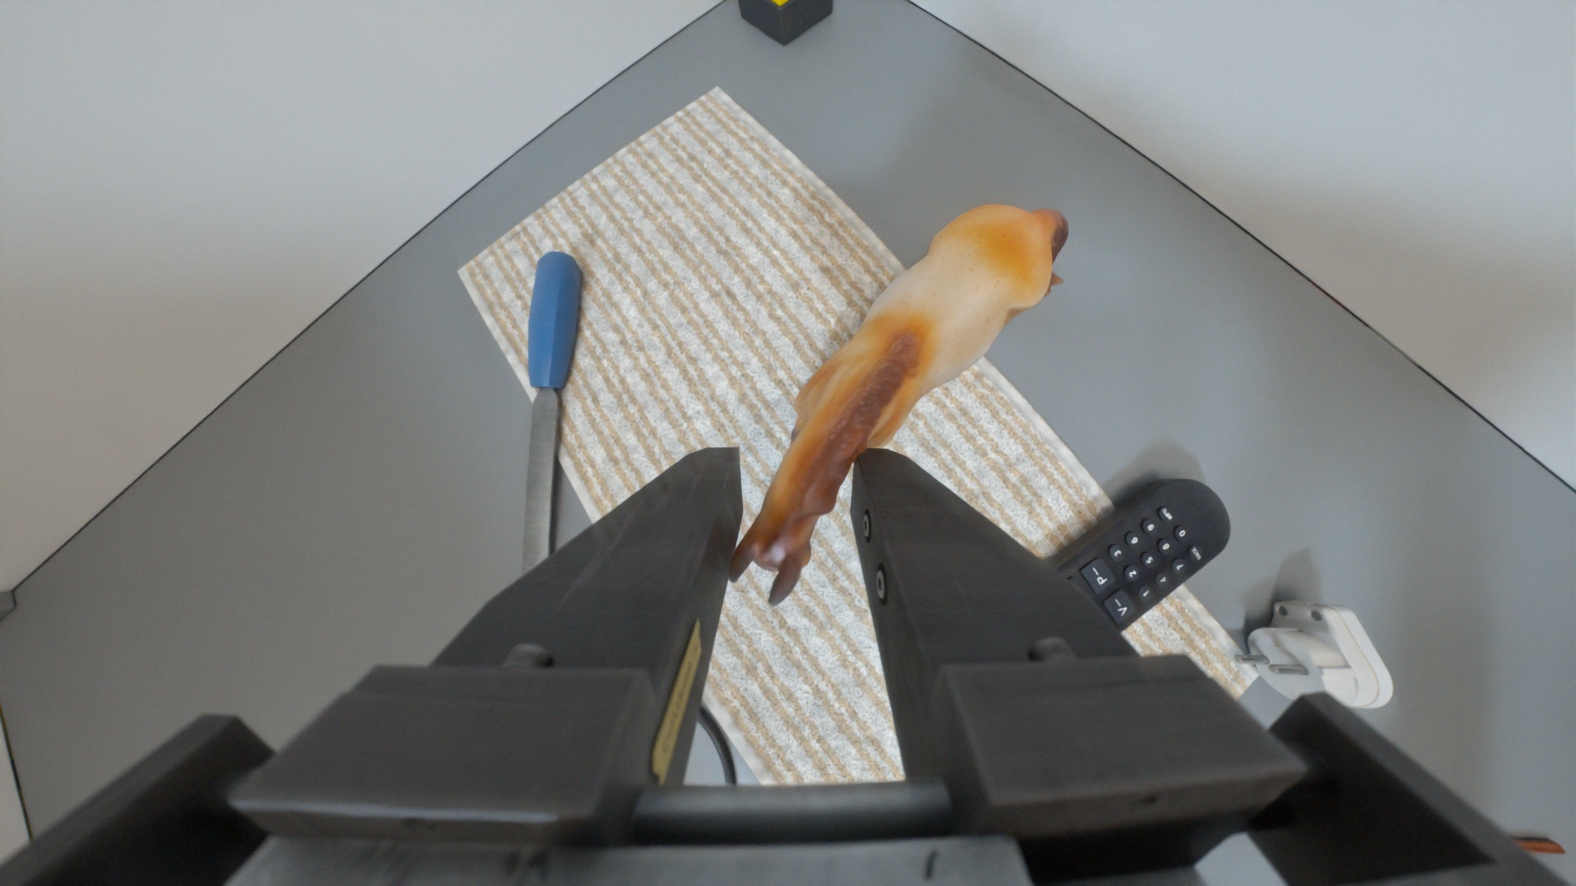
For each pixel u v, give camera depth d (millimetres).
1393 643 199
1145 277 256
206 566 255
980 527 75
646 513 77
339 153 237
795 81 312
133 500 271
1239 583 212
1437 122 165
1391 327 230
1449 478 215
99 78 159
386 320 289
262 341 277
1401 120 173
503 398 267
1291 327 242
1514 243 170
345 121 229
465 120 274
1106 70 256
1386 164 187
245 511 262
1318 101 191
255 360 281
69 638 250
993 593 59
